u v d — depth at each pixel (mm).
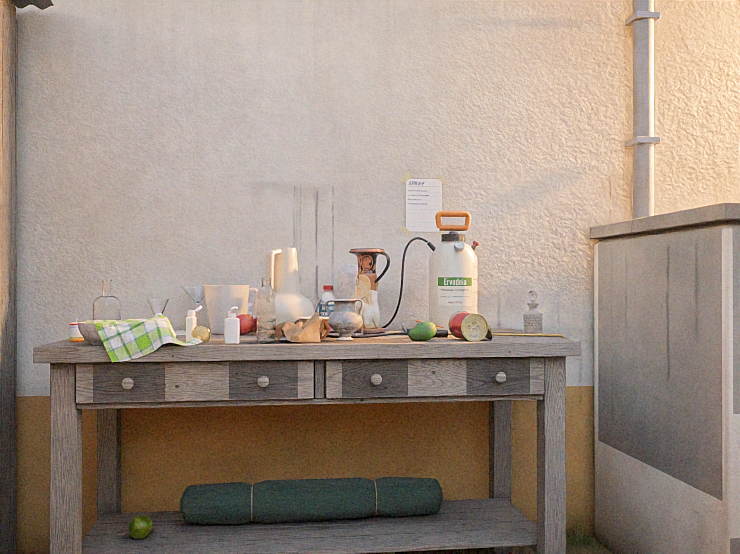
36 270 2622
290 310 2336
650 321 2432
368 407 2774
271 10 2737
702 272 2133
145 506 2665
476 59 2838
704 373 2122
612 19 2912
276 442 2728
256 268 2723
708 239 2103
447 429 2813
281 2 2742
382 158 2788
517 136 2858
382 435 2780
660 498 2367
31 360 2617
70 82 2642
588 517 2884
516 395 2180
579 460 2881
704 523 2121
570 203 2884
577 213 2887
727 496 2020
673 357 2290
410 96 2803
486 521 2426
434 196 2810
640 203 2822
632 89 2921
